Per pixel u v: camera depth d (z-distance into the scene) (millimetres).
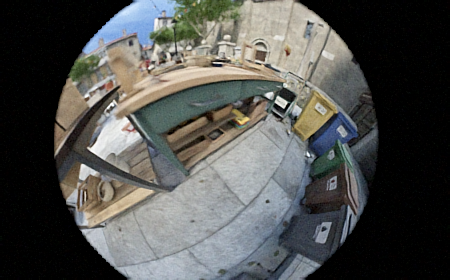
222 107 611
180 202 633
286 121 1463
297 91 1742
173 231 446
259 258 264
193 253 328
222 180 794
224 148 1008
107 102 202
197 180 778
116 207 279
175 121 297
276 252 265
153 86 191
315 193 425
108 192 271
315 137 962
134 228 343
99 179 332
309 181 704
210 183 768
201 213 591
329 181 326
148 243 292
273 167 871
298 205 551
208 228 507
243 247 374
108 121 1367
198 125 572
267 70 407
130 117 503
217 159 922
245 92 437
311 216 278
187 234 450
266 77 427
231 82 325
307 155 913
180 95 238
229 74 275
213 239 439
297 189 674
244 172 842
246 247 371
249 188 741
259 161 919
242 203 654
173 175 783
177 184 734
